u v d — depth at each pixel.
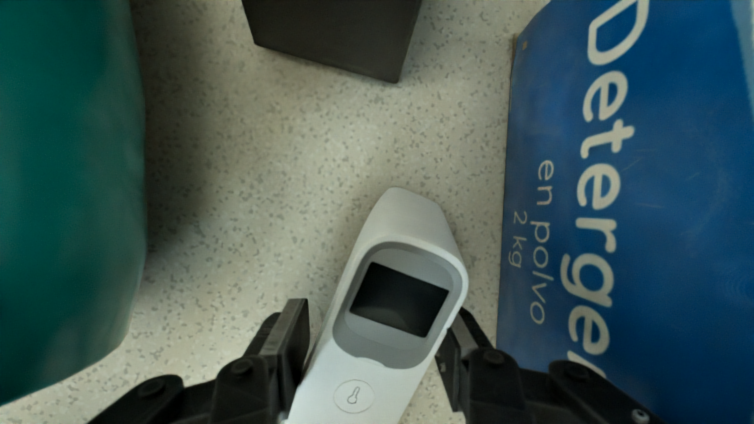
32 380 0.067
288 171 0.130
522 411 0.059
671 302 0.070
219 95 0.125
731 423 0.059
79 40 0.071
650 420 0.062
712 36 0.064
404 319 0.096
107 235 0.078
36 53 0.064
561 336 0.104
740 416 0.058
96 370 0.123
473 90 0.140
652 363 0.074
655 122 0.075
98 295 0.078
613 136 0.087
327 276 0.134
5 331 0.061
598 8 0.094
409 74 0.136
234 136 0.126
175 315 0.126
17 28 0.061
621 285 0.083
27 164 0.063
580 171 0.098
